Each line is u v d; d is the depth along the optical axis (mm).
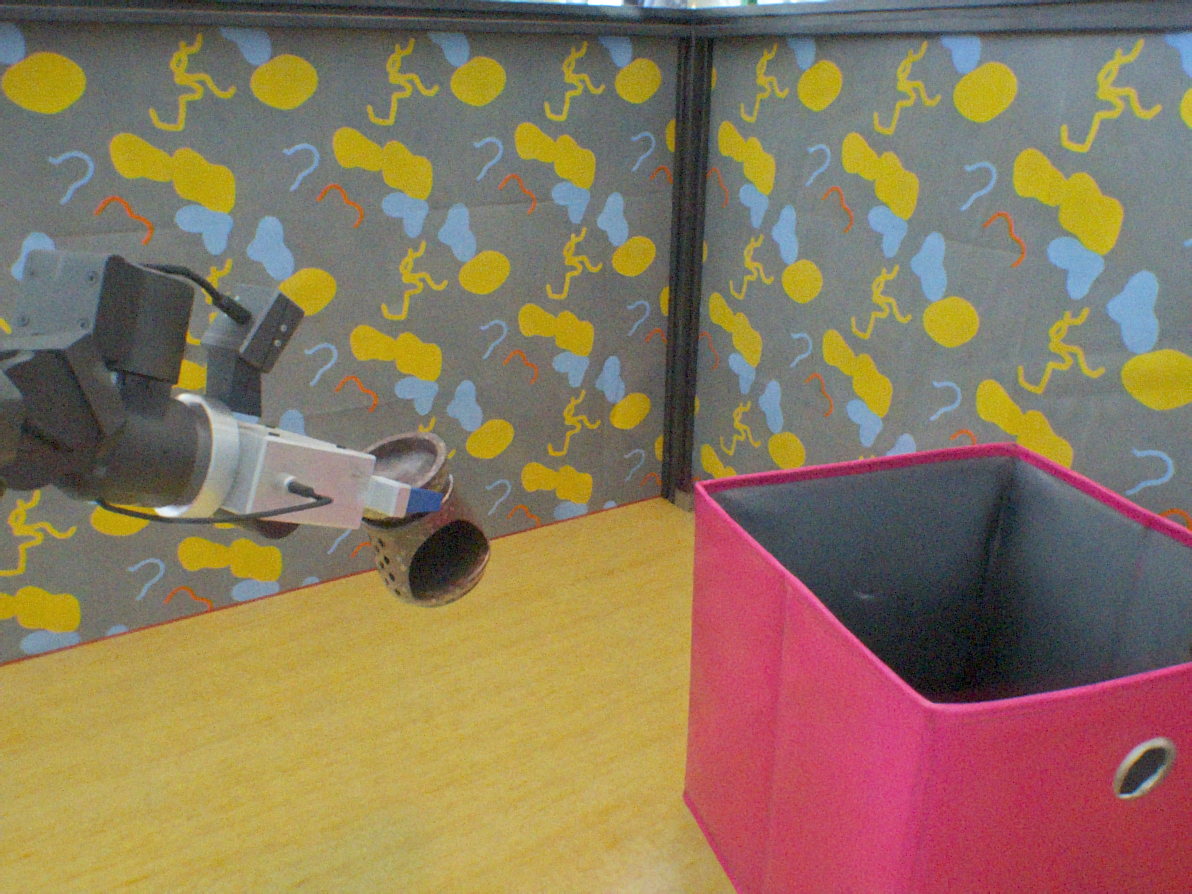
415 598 657
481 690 915
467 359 1100
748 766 648
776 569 570
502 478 1177
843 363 1020
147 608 1000
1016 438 857
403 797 782
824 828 557
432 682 926
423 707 891
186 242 906
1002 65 801
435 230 1030
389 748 838
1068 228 779
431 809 770
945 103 855
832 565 740
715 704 686
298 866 715
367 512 619
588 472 1243
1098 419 787
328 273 985
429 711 885
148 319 473
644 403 1255
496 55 1003
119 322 459
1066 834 502
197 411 515
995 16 768
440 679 931
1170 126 698
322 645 983
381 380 1053
